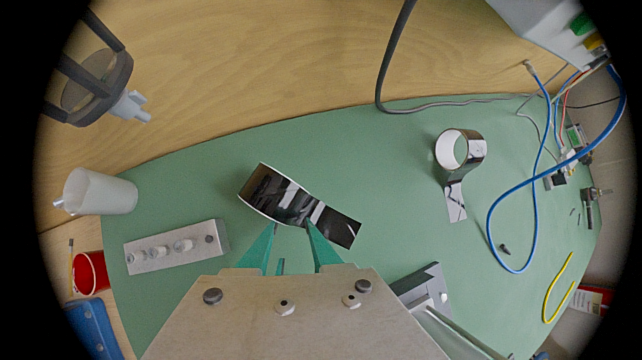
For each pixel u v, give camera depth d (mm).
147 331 122
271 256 171
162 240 137
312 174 197
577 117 390
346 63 156
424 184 216
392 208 203
